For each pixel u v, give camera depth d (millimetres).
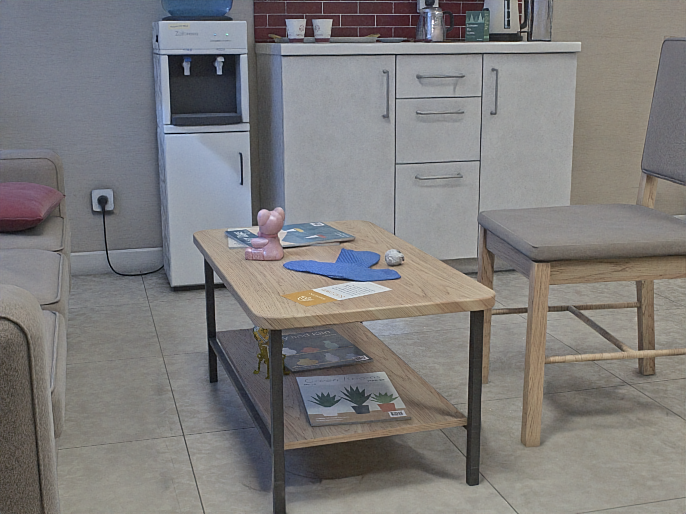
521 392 2514
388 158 3489
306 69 3335
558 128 3648
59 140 3656
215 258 2214
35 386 1231
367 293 1905
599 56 4192
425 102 3480
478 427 1966
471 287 1948
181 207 3433
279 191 3499
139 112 3714
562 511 1885
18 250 2203
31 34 3547
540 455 2137
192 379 2621
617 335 2985
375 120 3444
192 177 3420
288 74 3322
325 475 2045
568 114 3646
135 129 3724
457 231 3628
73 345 2915
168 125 3361
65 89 3621
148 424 2318
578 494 1955
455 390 2530
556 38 4118
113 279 3705
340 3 3824
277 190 3535
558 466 2082
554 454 2142
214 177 3442
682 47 2337
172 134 3372
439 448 2176
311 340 2469
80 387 2565
